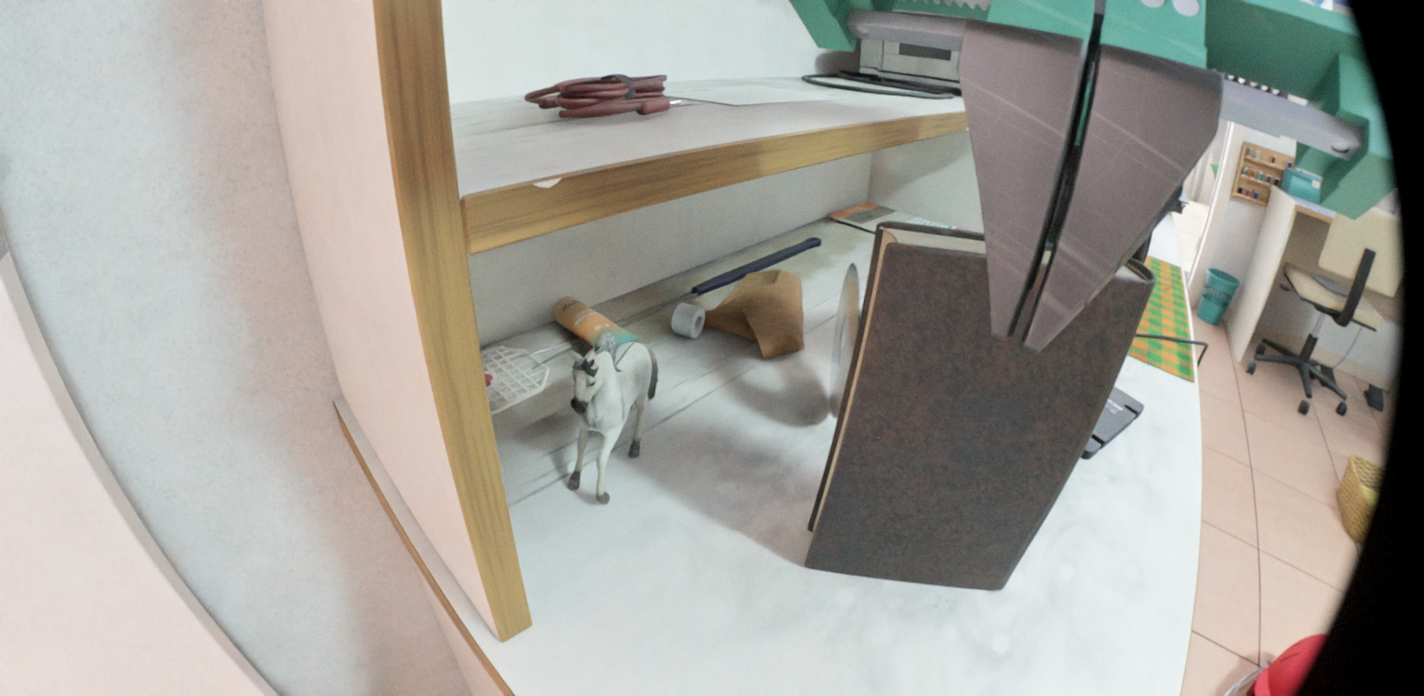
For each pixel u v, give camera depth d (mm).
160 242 318
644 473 368
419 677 630
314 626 499
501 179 180
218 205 339
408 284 164
